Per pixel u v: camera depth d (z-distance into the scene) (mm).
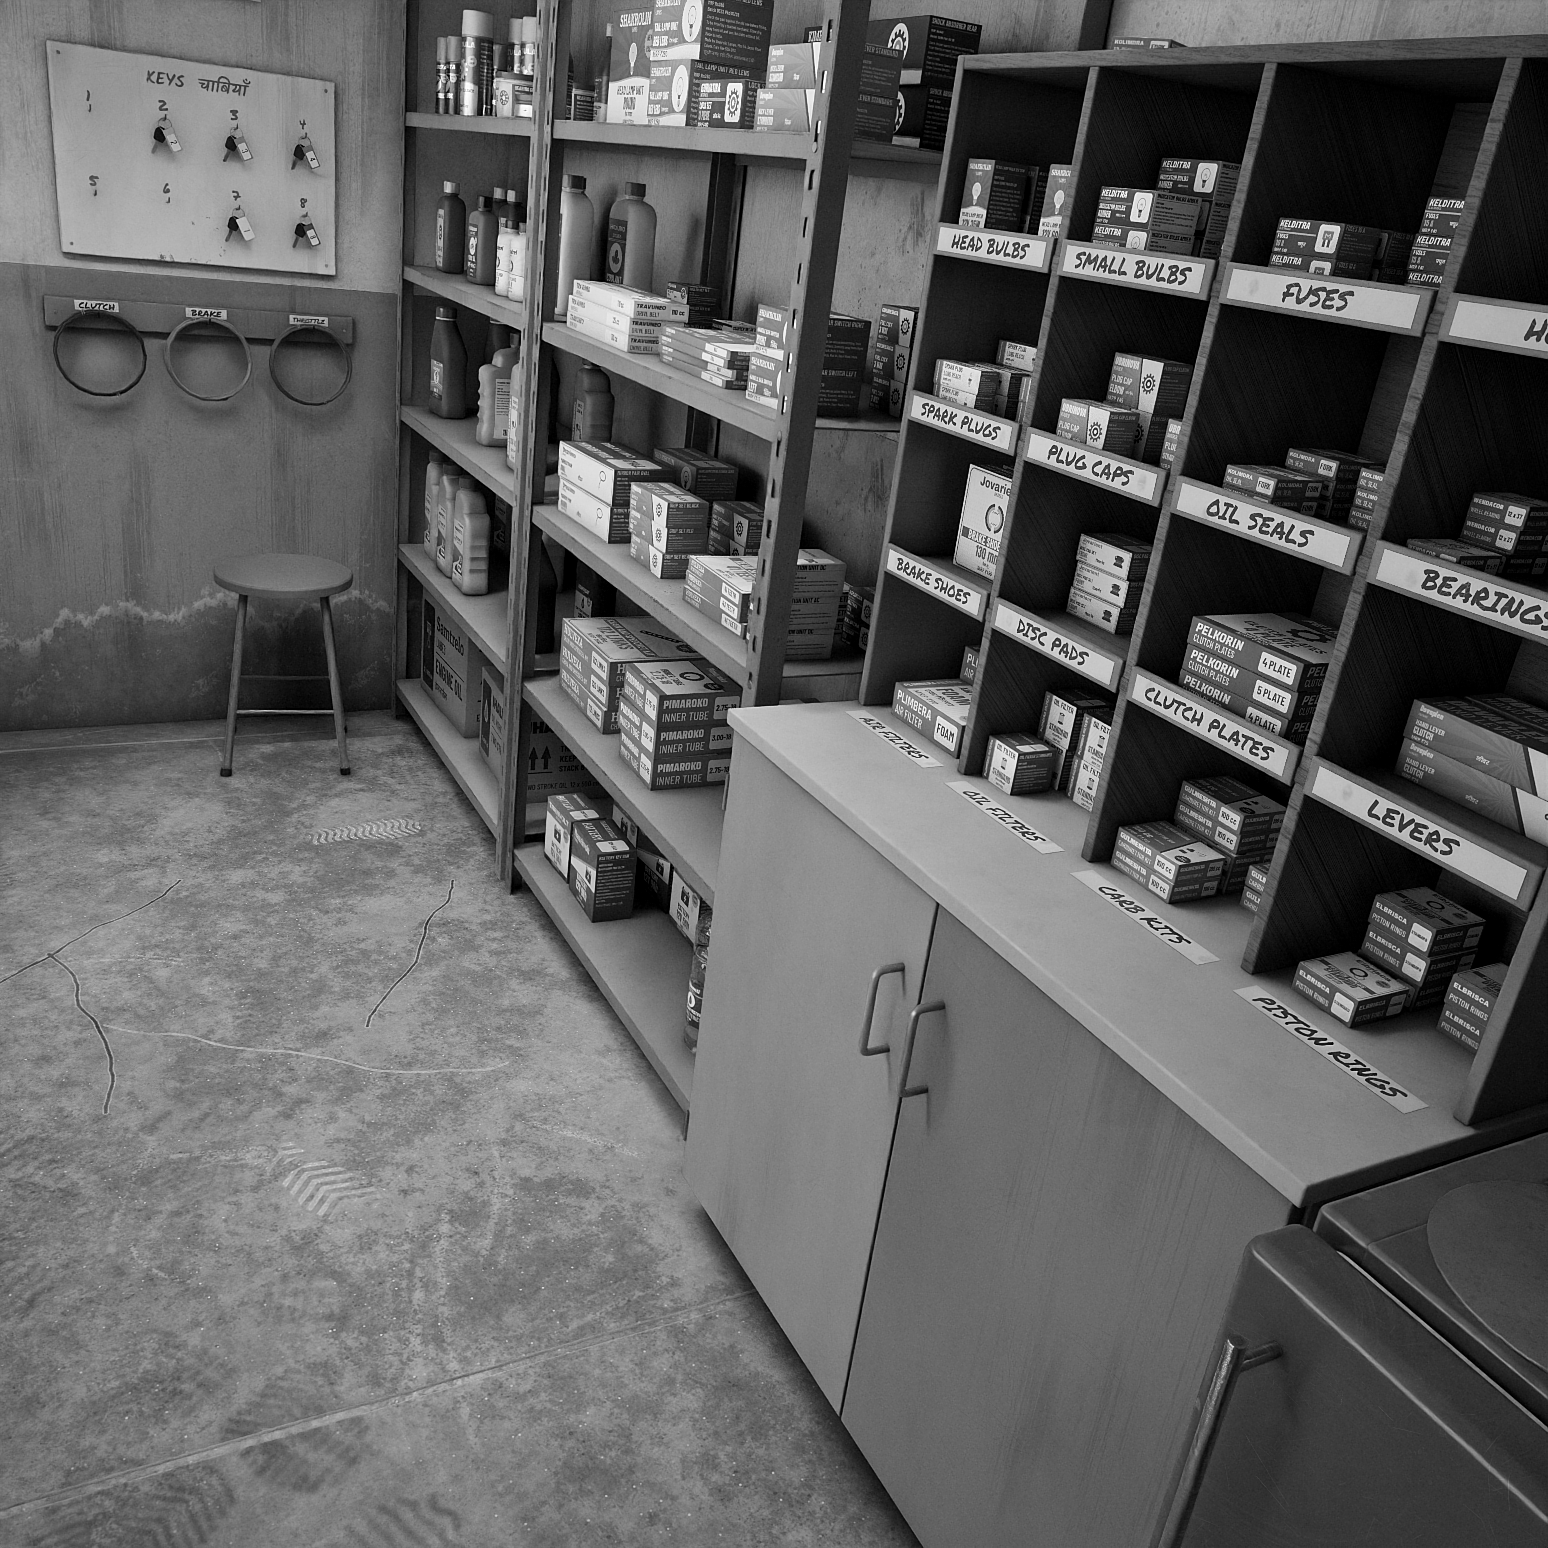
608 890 2525
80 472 3086
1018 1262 1280
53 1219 1841
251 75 2919
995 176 1498
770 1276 1748
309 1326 1728
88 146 2837
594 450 2403
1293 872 1204
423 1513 1510
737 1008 1770
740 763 1706
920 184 1980
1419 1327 768
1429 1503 723
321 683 3532
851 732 1683
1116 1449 1177
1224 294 1195
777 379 1745
